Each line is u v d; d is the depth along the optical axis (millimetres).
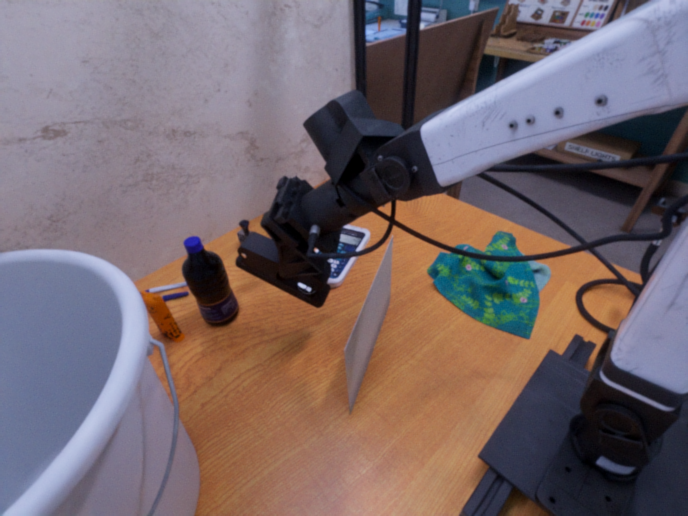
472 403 510
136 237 679
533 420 453
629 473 386
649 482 399
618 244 2038
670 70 195
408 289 672
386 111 1163
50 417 451
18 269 350
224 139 717
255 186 820
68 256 341
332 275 682
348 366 436
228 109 696
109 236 644
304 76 783
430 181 326
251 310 650
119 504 276
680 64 190
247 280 707
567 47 236
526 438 438
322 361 568
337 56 822
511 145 275
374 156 351
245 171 784
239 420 505
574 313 617
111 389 239
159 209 687
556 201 2367
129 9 526
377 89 1067
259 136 770
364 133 357
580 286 661
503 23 2320
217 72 651
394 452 467
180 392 540
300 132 842
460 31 1174
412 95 779
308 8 721
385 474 448
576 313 617
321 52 787
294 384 542
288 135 822
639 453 336
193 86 633
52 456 469
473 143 290
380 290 539
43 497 196
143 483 302
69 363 427
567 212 2275
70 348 415
